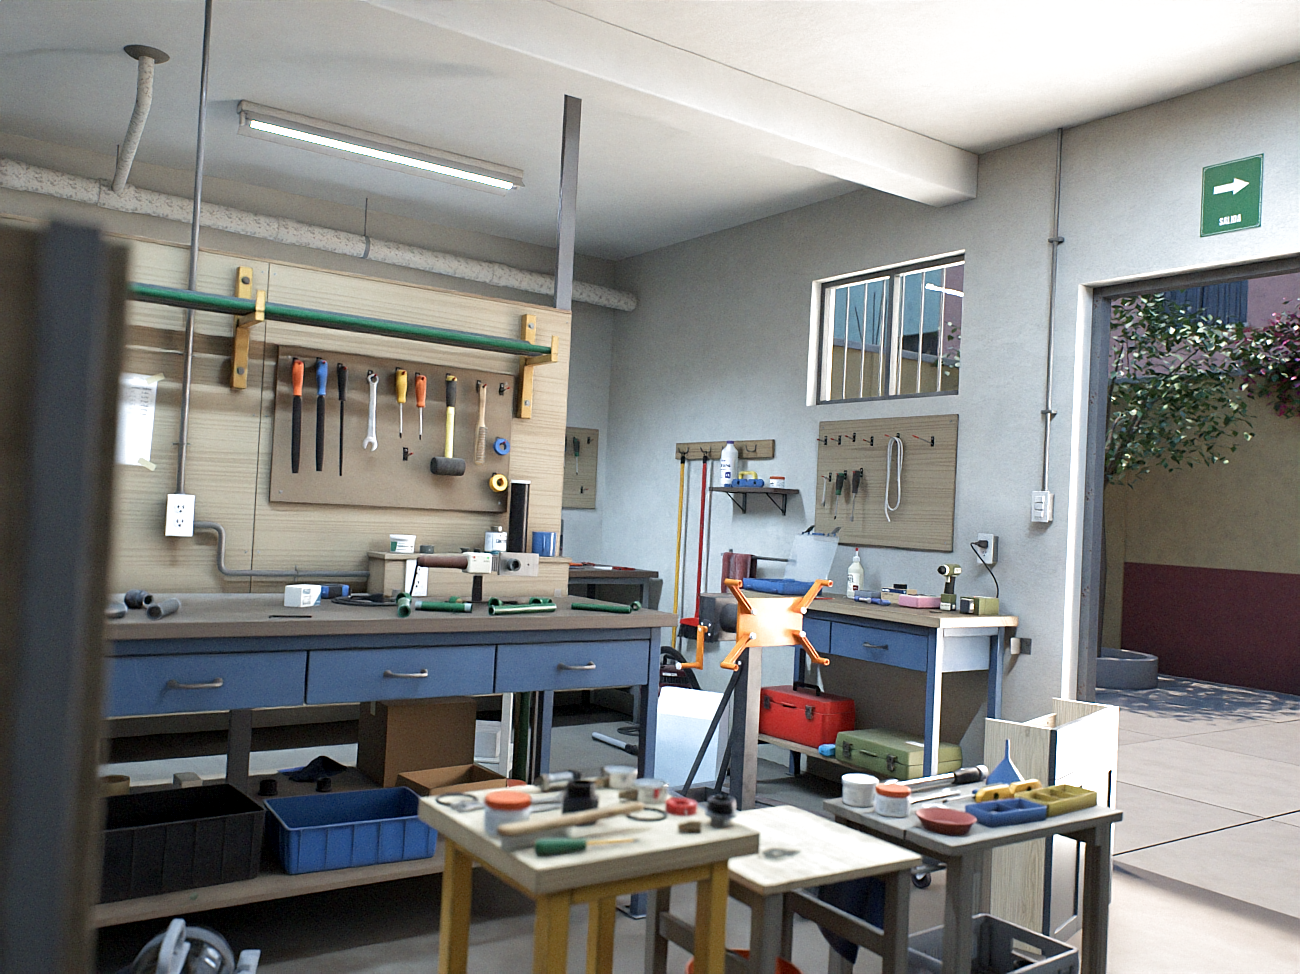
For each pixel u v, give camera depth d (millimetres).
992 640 4156
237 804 2873
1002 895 3106
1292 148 3443
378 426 3381
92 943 2795
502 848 1623
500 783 3288
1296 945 3208
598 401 6592
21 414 619
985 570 4306
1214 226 3630
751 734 3826
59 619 603
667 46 3541
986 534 4253
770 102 3797
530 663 2944
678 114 3674
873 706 4747
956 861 2138
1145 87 3703
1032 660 4109
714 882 1765
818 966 2875
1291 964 3061
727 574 5472
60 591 603
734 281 5699
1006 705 4192
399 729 3643
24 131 4771
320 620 2583
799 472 5213
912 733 4444
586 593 6556
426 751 3694
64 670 605
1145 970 2963
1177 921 3355
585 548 6549
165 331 3040
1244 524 8933
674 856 1682
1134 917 3370
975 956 2545
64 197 4760
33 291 622
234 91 4164
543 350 3511
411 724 3665
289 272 3235
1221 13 3160
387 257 5568
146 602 2636
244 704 2514
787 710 4718
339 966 2728
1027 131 4162
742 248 5659
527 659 2939
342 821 3088
